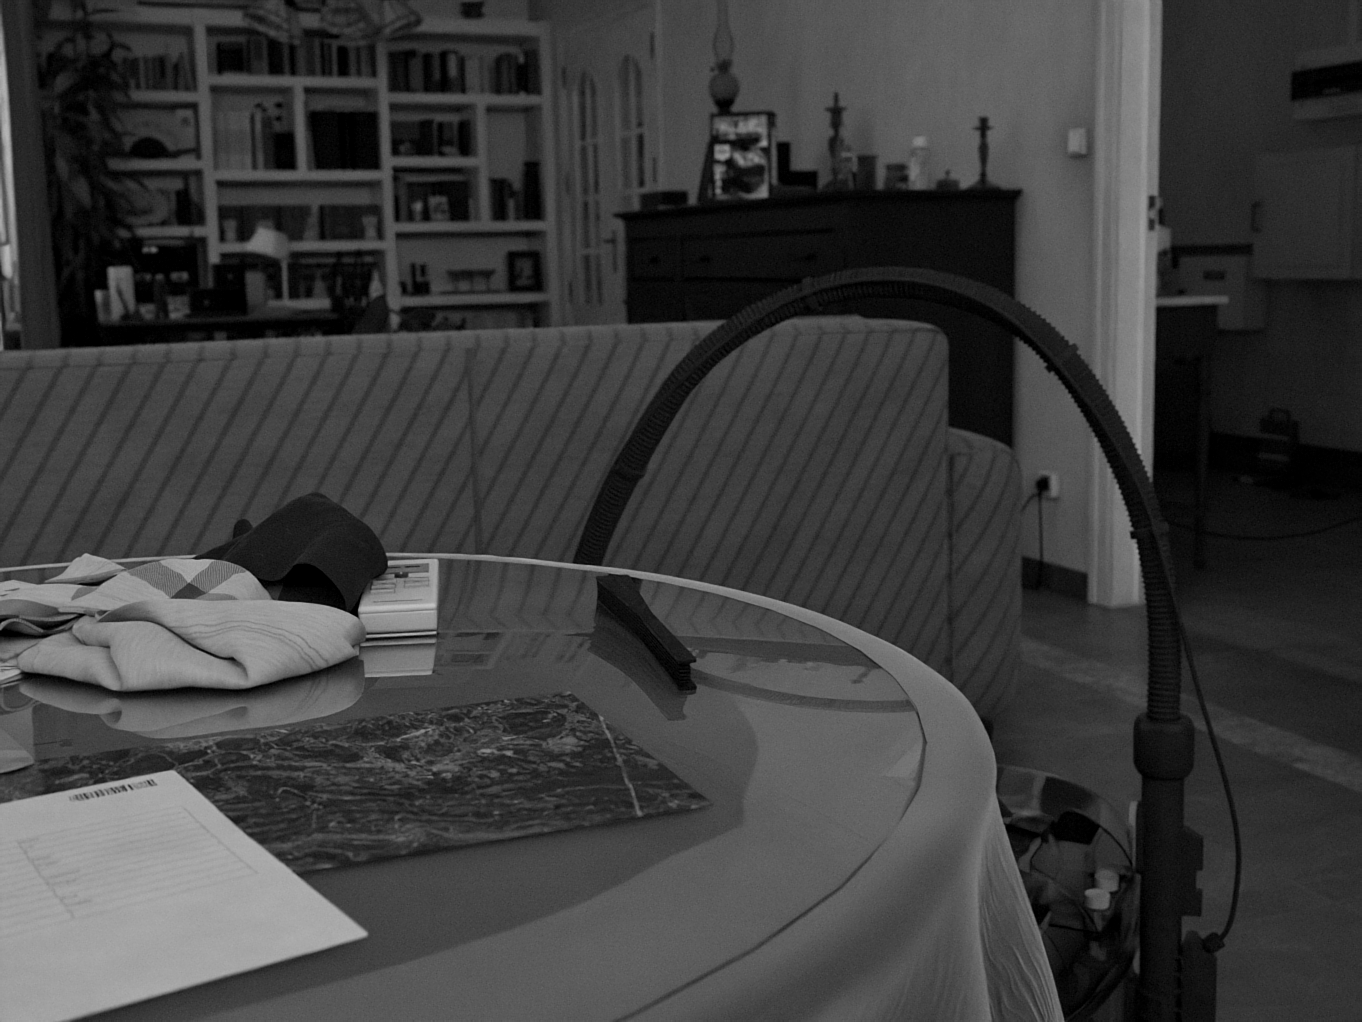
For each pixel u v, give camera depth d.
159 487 2.212
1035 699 3.334
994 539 2.742
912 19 4.877
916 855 0.570
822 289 1.571
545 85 8.198
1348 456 6.134
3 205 5.685
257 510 2.265
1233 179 6.608
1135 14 3.971
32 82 4.884
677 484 2.508
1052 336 1.492
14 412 2.135
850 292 1.575
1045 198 4.309
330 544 0.943
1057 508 4.364
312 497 0.997
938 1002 0.551
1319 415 6.258
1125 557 4.169
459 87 8.083
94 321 6.338
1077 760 2.931
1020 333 1.504
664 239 5.437
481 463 2.382
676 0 6.593
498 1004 0.471
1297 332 6.334
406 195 8.139
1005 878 0.727
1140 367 4.101
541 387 2.408
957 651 2.768
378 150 7.952
